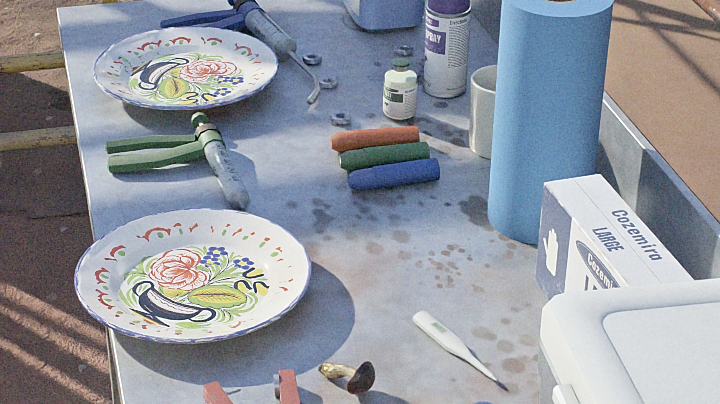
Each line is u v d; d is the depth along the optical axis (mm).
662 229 1587
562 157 1563
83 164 1767
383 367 1427
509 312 1509
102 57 1959
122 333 1428
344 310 1509
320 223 1655
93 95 1924
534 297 1533
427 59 1913
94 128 1845
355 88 1950
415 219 1665
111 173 1748
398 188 1724
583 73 1517
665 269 1358
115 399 2483
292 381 1378
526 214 1605
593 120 1563
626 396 1061
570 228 1444
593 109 1553
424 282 1555
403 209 1683
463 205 1693
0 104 3778
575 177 1584
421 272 1572
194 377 1410
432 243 1622
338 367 1394
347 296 1531
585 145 1570
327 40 2080
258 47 1997
